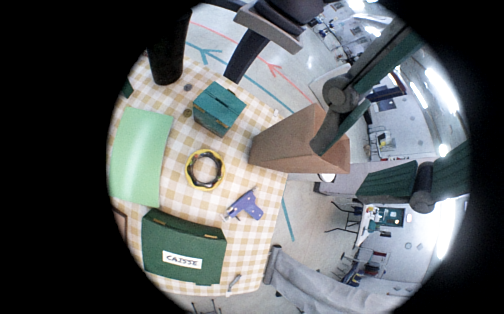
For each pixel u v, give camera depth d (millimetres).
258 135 328
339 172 264
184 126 215
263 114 386
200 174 242
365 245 4215
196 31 531
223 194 279
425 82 2116
